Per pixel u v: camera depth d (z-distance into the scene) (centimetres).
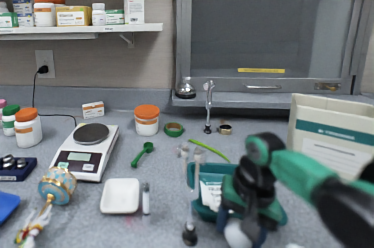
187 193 33.4
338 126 40.9
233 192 30.7
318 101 48.2
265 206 28.7
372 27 69.3
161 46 79.3
